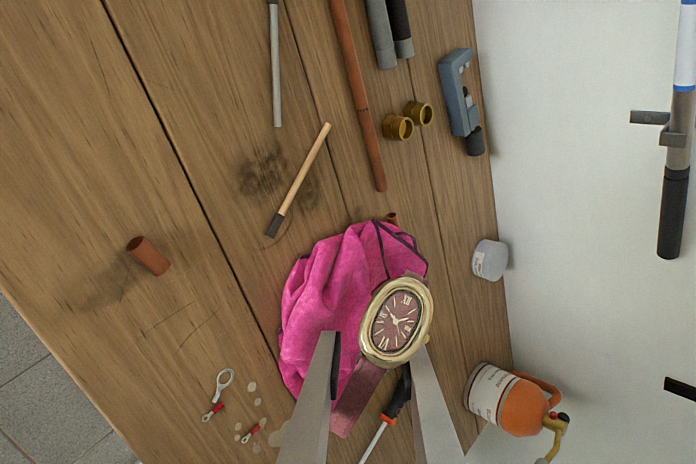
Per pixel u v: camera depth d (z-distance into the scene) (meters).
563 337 0.876
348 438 0.648
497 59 0.670
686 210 0.610
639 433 0.879
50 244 0.344
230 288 0.462
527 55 0.639
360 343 0.175
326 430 0.161
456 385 0.844
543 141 0.691
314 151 0.494
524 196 0.765
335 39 0.492
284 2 0.443
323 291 0.525
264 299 0.495
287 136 0.474
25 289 0.338
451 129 0.670
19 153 0.320
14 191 0.322
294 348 0.499
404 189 0.625
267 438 0.539
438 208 0.690
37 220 0.335
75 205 0.350
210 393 0.470
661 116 0.567
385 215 0.608
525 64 0.647
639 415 0.855
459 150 0.699
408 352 0.174
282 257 0.501
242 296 0.474
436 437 0.138
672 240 0.599
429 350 0.753
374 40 0.521
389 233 0.581
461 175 0.716
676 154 0.542
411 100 0.598
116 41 0.348
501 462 1.279
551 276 0.817
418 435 0.150
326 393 0.161
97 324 0.379
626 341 0.785
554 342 0.898
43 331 0.352
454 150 0.689
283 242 0.497
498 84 0.689
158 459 0.443
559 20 0.589
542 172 0.719
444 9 0.608
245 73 0.427
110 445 1.340
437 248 0.710
